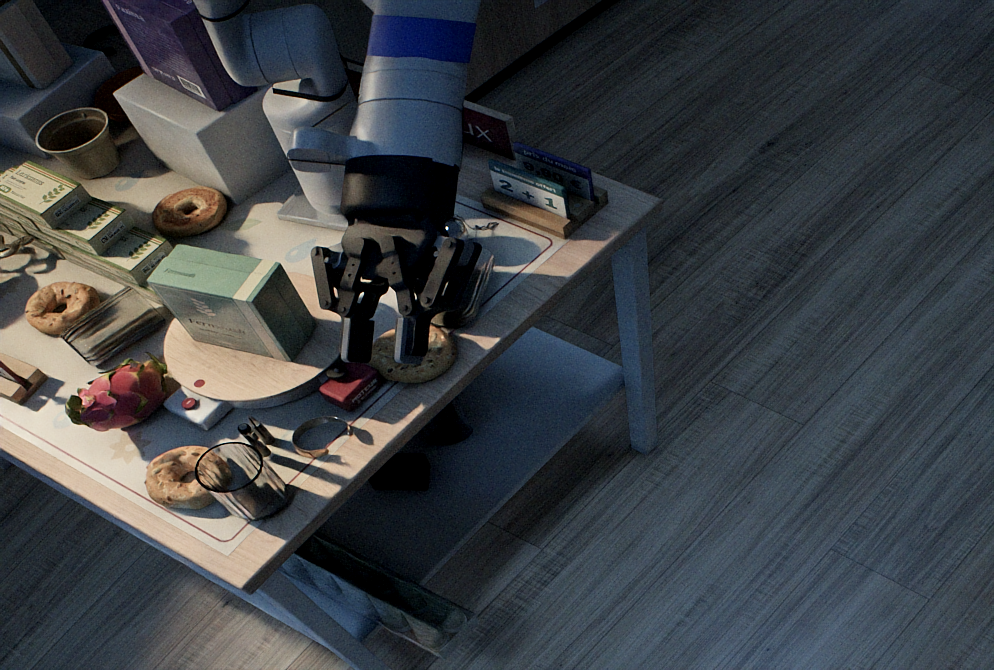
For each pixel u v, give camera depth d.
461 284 0.776
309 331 1.215
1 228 1.339
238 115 1.204
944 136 2.248
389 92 0.728
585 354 1.813
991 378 2.078
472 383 1.807
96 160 1.327
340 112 1.128
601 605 1.987
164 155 1.320
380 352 1.234
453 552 1.741
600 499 2.040
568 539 2.022
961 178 2.214
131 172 1.365
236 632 2.003
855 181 2.219
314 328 1.225
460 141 0.765
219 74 1.135
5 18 1.162
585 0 2.260
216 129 1.199
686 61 2.336
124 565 2.049
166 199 1.313
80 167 1.332
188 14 1.030
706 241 2.187
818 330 2.119
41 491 2.101
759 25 2.364
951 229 2.177
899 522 2.006
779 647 1.953
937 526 2.001
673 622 1.973
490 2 2.035
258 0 2.194
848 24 2.358
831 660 1.943
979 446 2.040
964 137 2.246
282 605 1.329
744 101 2.293
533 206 1.279
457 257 0.756
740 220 2.199
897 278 2.147
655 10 2.391
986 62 2.312
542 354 1.816
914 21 2.356
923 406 2.066
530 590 1.999
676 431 2.071
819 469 2.039
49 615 2.029
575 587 1.997
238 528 1.211
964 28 2.346
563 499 2.044
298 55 1.015
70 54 1.318
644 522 2.025
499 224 1.307
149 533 1.215
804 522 2.013
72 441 1.252
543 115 2.303
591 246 1.292
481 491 1.754
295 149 0.723
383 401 1.245
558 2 2.196
